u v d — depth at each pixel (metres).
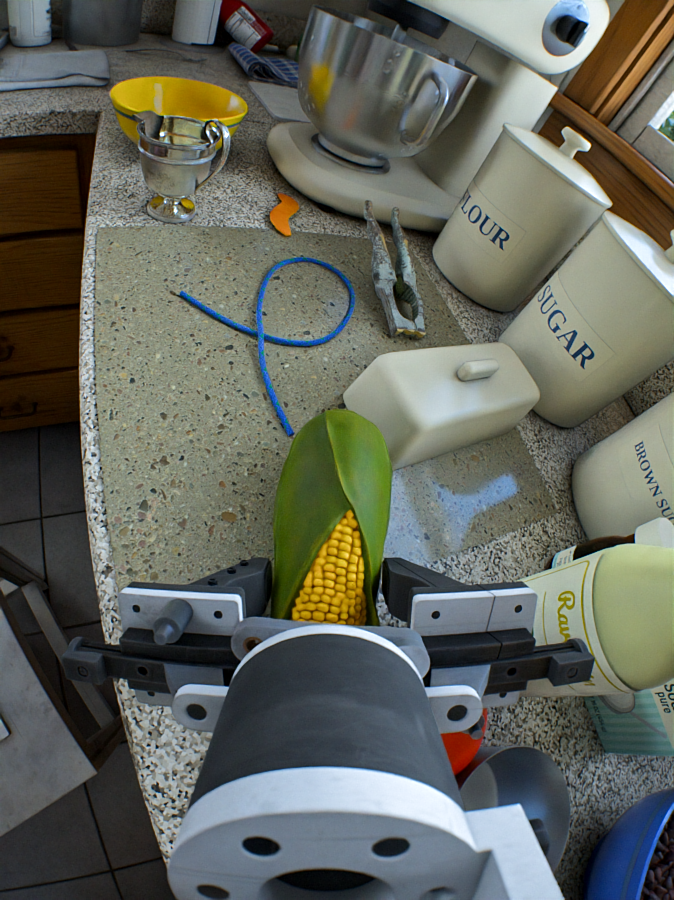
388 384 0.249
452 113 0.347
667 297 0.227
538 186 0.301
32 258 0.577
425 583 0.159
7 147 0.415
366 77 0.300
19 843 0.605
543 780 0.169
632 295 0.245
